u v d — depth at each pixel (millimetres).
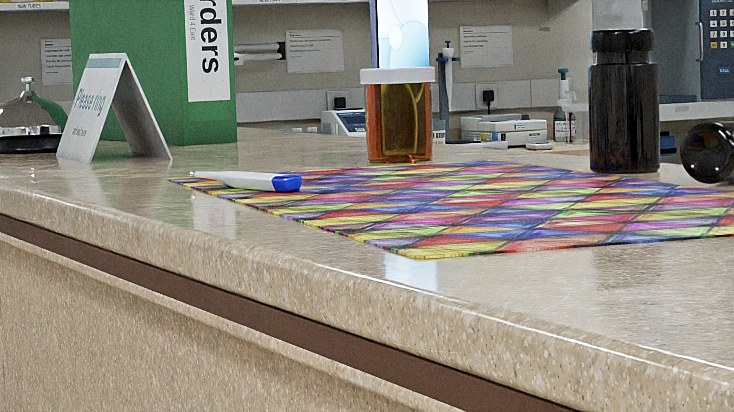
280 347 775
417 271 697
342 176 1197
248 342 872
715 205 908
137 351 1054
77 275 1173
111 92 1448
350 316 698
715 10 6399
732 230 792
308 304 739
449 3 6365
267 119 6069
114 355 1102
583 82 6604
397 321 658
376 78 1319
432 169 1233
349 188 1095
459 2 6380
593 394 531
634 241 764
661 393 496
